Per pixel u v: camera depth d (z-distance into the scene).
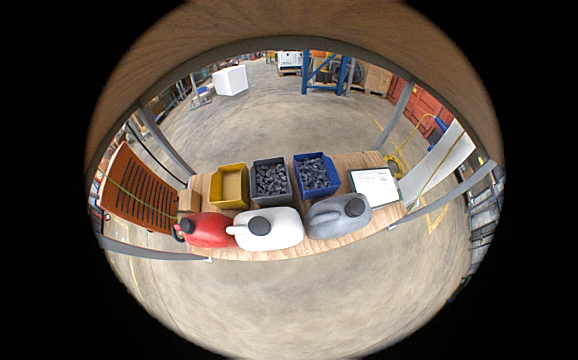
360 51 0.218
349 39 0.131
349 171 0.604
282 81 1.972
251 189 0.477
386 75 1.373
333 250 0.602
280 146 1.010
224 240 0.285
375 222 0.503
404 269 0.410
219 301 0.308
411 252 0.484
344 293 0.409
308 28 0.097
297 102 1.427
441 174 0.336
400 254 0.505
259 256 0.427
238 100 1.529
